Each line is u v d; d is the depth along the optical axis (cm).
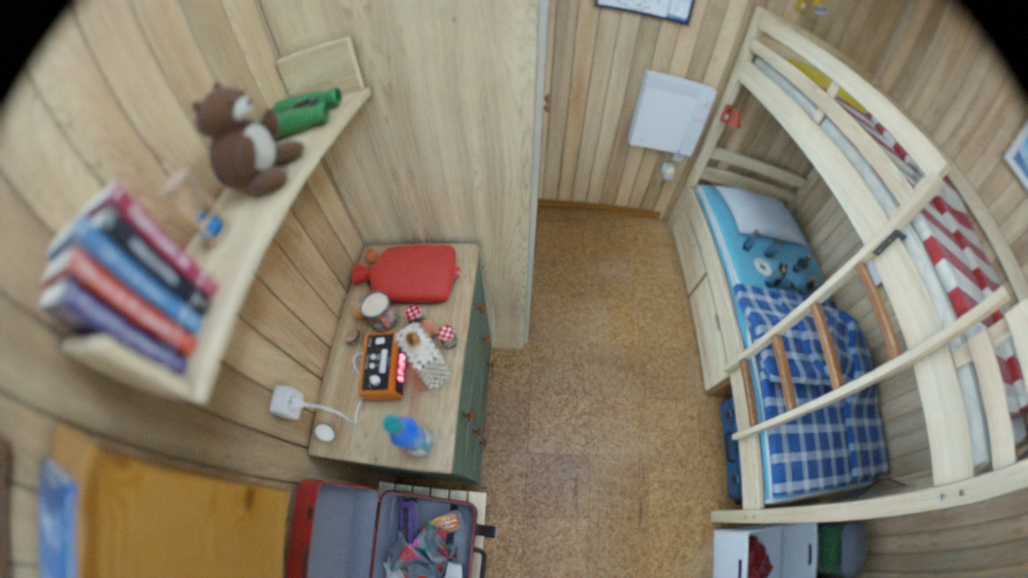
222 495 34.4
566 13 96.0
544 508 147.9
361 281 94.1
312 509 66.3
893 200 48.4
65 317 13.2
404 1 35.6
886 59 49.2
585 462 155.6
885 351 107.8
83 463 13.4
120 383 26.2
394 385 79.6
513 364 173.8
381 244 104.2
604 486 151.4
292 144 39.1
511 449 158.0
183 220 34.2
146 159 22.9
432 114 61.4
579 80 129.9
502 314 144.9
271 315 62.3
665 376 171.6
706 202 165.1
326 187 75.0
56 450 13.2
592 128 156.8
